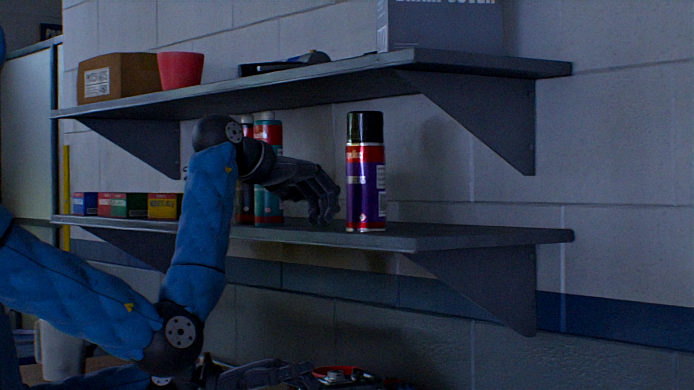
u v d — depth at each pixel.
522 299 1.703
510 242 1.567
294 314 2.351
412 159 1.996
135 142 2.712
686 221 1.489
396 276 2.042
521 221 1.759
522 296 1.703
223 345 2.628
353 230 1.636
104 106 2.361
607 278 1.608
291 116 2.349
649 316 1.544
